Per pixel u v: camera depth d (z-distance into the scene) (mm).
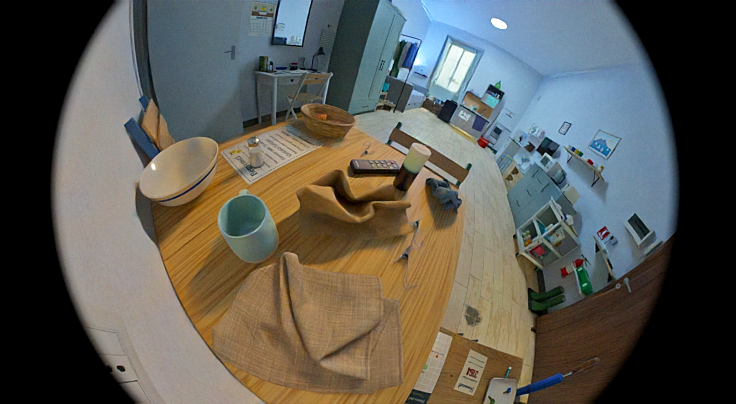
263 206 234
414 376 157
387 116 3441
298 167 438
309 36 1596
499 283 1113
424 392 206
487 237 1531
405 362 176
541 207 1438
